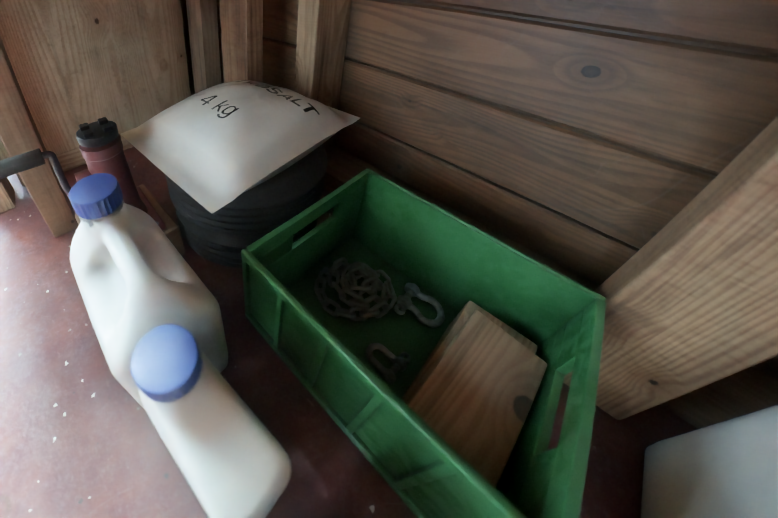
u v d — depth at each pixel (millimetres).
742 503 144
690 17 229
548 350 269
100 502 222
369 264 455
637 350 231
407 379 311
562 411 272
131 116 729
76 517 212
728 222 170
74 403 288
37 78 556
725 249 174
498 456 197
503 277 313
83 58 599
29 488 225
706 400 233
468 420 219
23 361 320
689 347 202
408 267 425
